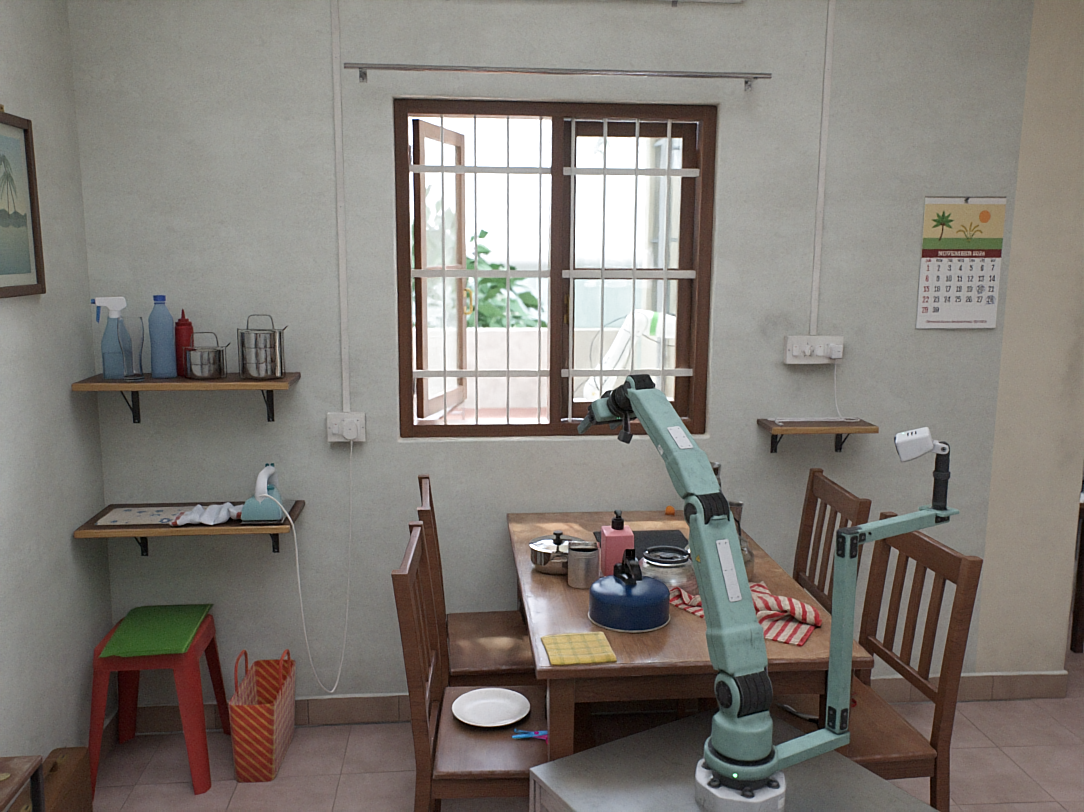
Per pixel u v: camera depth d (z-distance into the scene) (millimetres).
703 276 3201
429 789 2194
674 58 3048
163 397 3069
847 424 3170
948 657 2278
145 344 3037
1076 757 3137
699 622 2285
